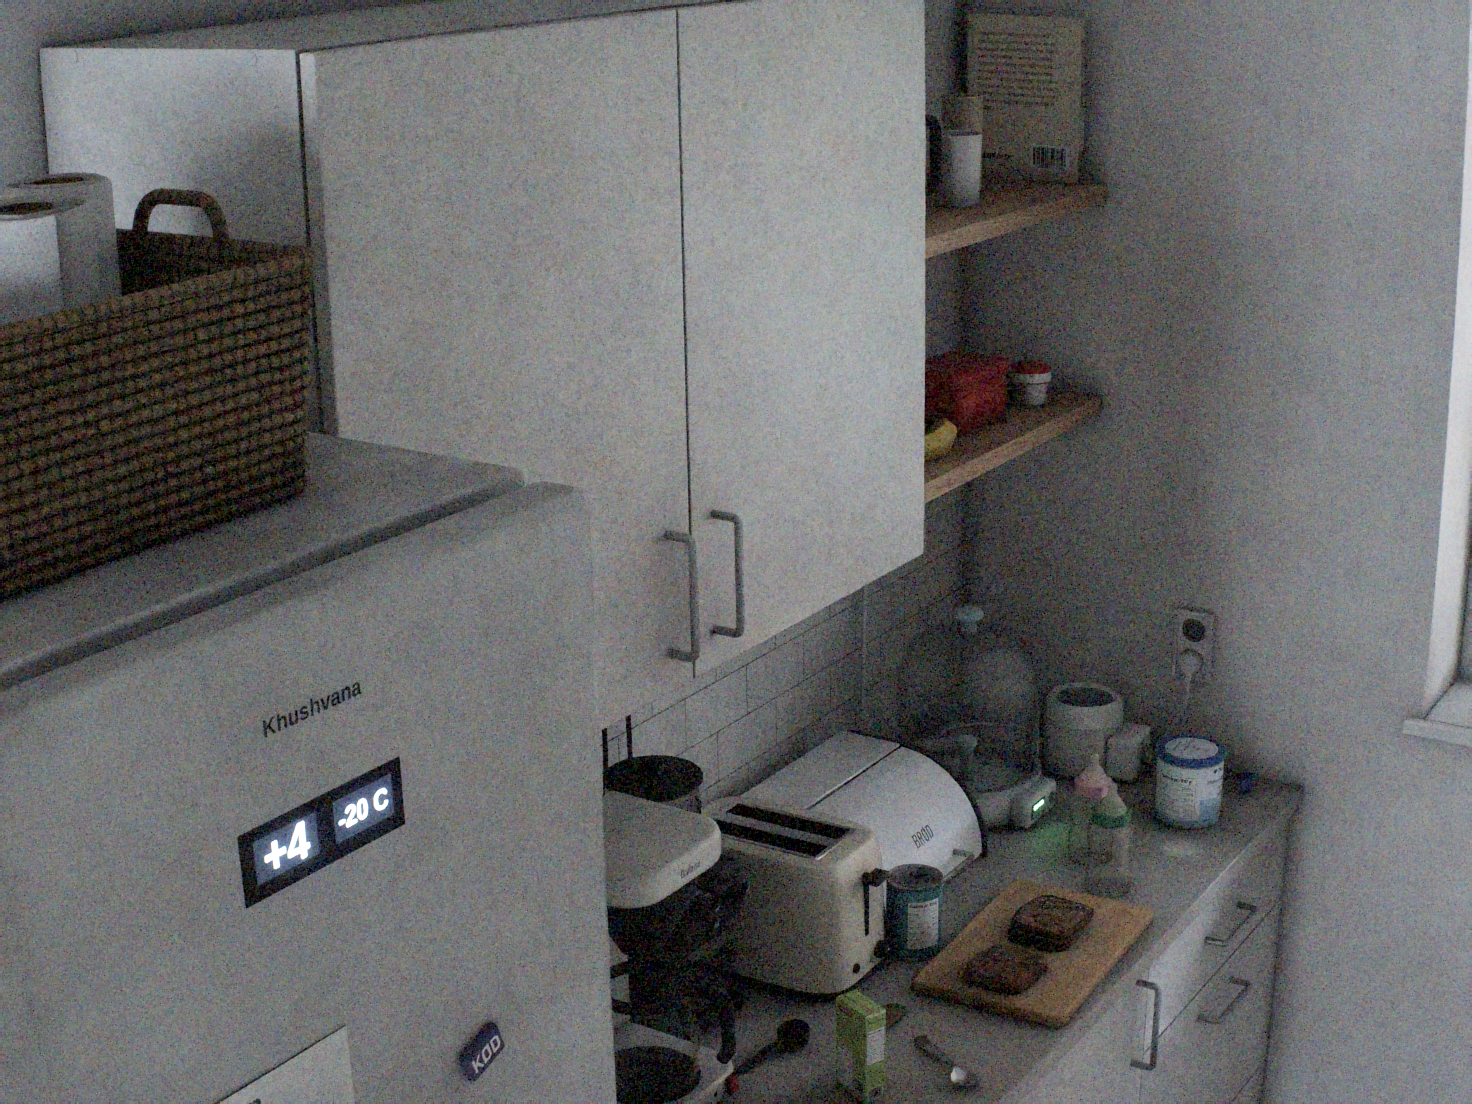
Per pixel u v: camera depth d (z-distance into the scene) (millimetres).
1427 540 3056
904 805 2965
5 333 1264
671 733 2867
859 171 2380
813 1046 2584
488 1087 1554
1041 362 3239
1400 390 3021
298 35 1827
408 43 1743
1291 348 3100
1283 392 3126
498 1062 1560
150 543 1409
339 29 1879
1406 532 3072
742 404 2253
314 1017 1381
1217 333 3161
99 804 1198
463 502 1531
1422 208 2931
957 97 3065
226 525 1461
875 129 2395
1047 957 2745
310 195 1697
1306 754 3257
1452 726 3097
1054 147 3193
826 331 2373
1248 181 3069
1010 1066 2525
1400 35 2881
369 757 1390
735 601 2301
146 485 1399
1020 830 3154
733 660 2969
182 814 1255
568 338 1987
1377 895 3247
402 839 1430
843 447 2443
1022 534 3445
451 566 1431
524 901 1557
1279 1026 3407
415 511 1490
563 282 1968
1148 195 3165
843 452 2445
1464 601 3243
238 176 1736
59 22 1858
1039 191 3119
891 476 2549
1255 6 2990
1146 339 3230
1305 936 3338
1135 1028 2853
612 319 2040
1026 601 3473
